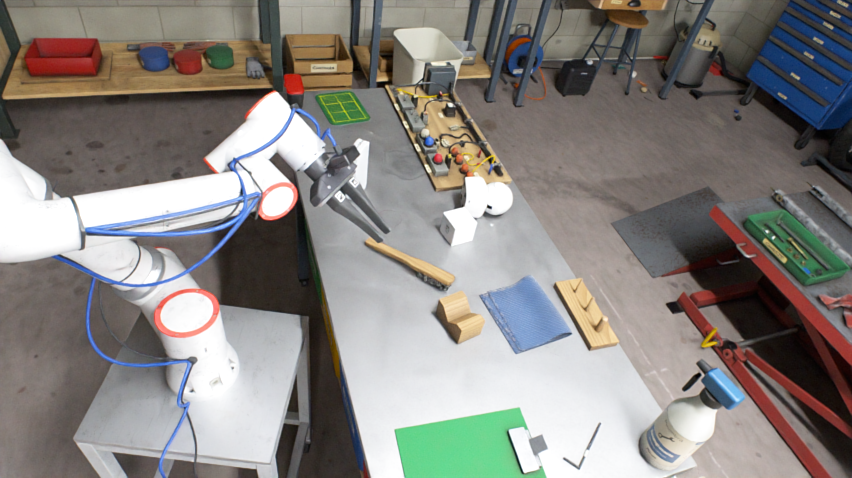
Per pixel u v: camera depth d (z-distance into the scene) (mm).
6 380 1816
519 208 1487
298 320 1315
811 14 3448
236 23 3236
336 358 1700
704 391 884
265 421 1126
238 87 2939
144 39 3135
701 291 2507
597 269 2600
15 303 2029
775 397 2212
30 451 1669
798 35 3521
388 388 1046
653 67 4340
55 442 1699
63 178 2532
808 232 2042
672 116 3799
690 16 4276
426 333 1150
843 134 3229
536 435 1019
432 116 1728
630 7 3301
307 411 1604
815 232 2089
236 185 907
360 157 1332
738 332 2439
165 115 2987
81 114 2891
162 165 2693
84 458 1678
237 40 3309
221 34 3254
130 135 2823
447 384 1070
